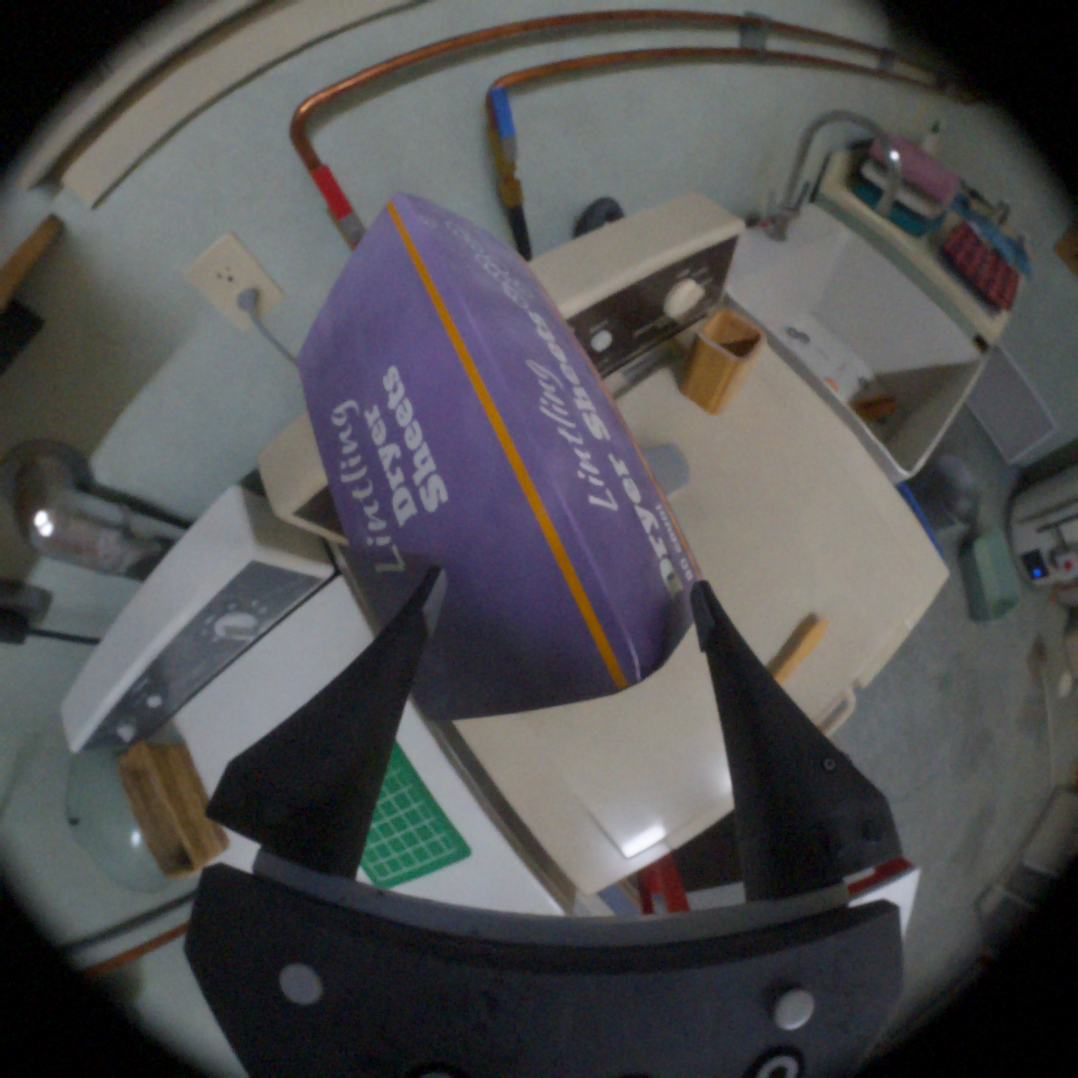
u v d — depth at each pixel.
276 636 0.510
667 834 0.357
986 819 0.750
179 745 0.468
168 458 0.421
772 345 0.602
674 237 0.384
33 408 0.213
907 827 0.885
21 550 0.283
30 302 0.145
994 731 0.879
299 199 0.289
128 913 0.385
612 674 0.088
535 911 0.365
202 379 0.380
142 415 0.346
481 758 0.431
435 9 0.164
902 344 0.703
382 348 0.119
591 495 0.098
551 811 0.403
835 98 0.395
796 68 0.319
